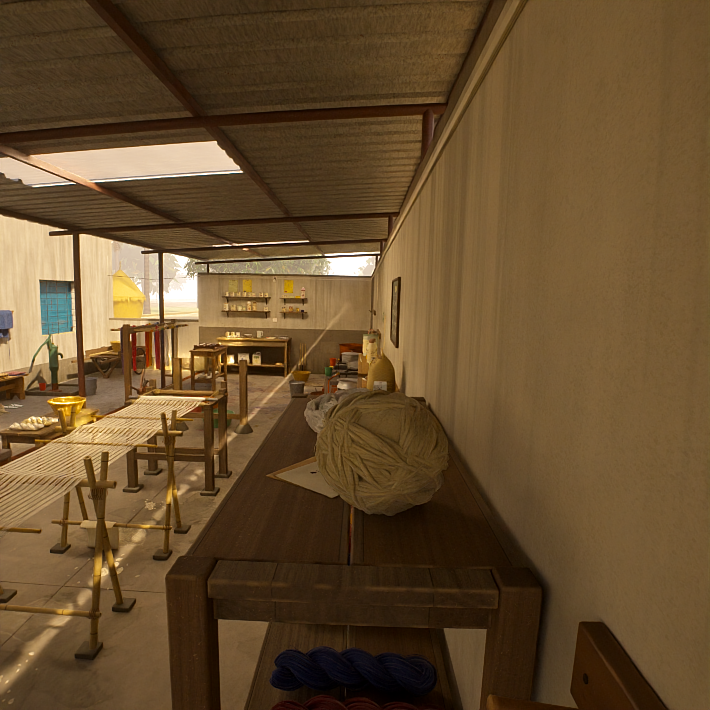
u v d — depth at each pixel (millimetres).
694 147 297
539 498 548
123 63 2045
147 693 2132
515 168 667
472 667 819
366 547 585
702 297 289
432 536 616
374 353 3523
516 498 628
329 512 680
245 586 506
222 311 11094
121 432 3380
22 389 7926
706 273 286
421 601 504
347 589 504
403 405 663
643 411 350
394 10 1779
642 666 334
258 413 7468
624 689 319
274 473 819
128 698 2097
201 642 514
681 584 298
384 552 574
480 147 873
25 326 8460
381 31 1902
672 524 311
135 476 4388
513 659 508
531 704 327
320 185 4573
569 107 488
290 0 1670
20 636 2447
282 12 1782
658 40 334
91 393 8424
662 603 316
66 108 2468
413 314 1945
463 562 555
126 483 4566
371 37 1977
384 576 524
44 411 7195
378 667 914
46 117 2620
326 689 909
